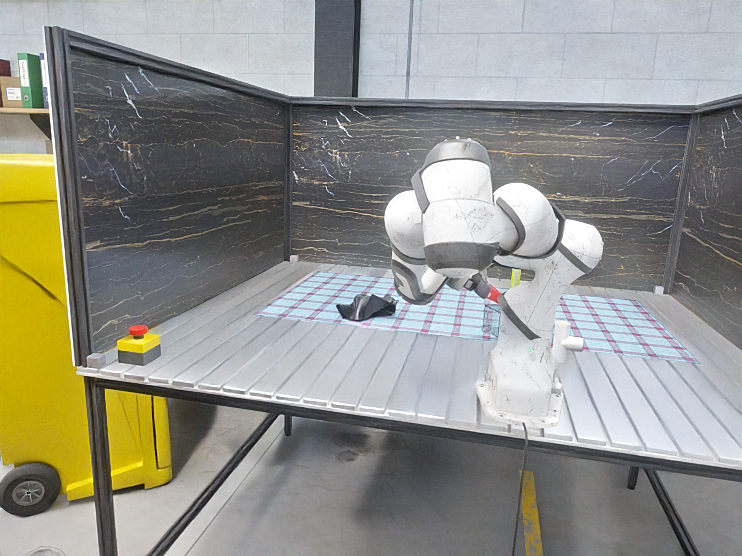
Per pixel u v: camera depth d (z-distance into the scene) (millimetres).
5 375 1870
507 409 1051
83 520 1968
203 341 1396
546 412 1042
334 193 2333
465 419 1043
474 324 1629
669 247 2083
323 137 2291
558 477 2359
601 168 2084
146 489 2158
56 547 1833
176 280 1581
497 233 821
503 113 2117
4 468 2255
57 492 2003
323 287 1989
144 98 1365
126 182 1325
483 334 1539
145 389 1197
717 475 965
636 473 2273
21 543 1844
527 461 2473
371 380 1231
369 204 2311
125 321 1368
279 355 1324
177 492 2148
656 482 1985
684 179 2004
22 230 1781
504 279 2249
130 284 1375
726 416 1102
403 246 919
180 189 1560
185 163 1574
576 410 1100
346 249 2377
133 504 2066
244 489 2185
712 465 954
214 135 1723
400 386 1178
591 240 1014
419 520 2045
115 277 1316
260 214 2128
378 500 2152
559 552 1909
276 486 2213
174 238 1552
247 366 1272
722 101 1714
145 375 1180
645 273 2132
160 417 2109
